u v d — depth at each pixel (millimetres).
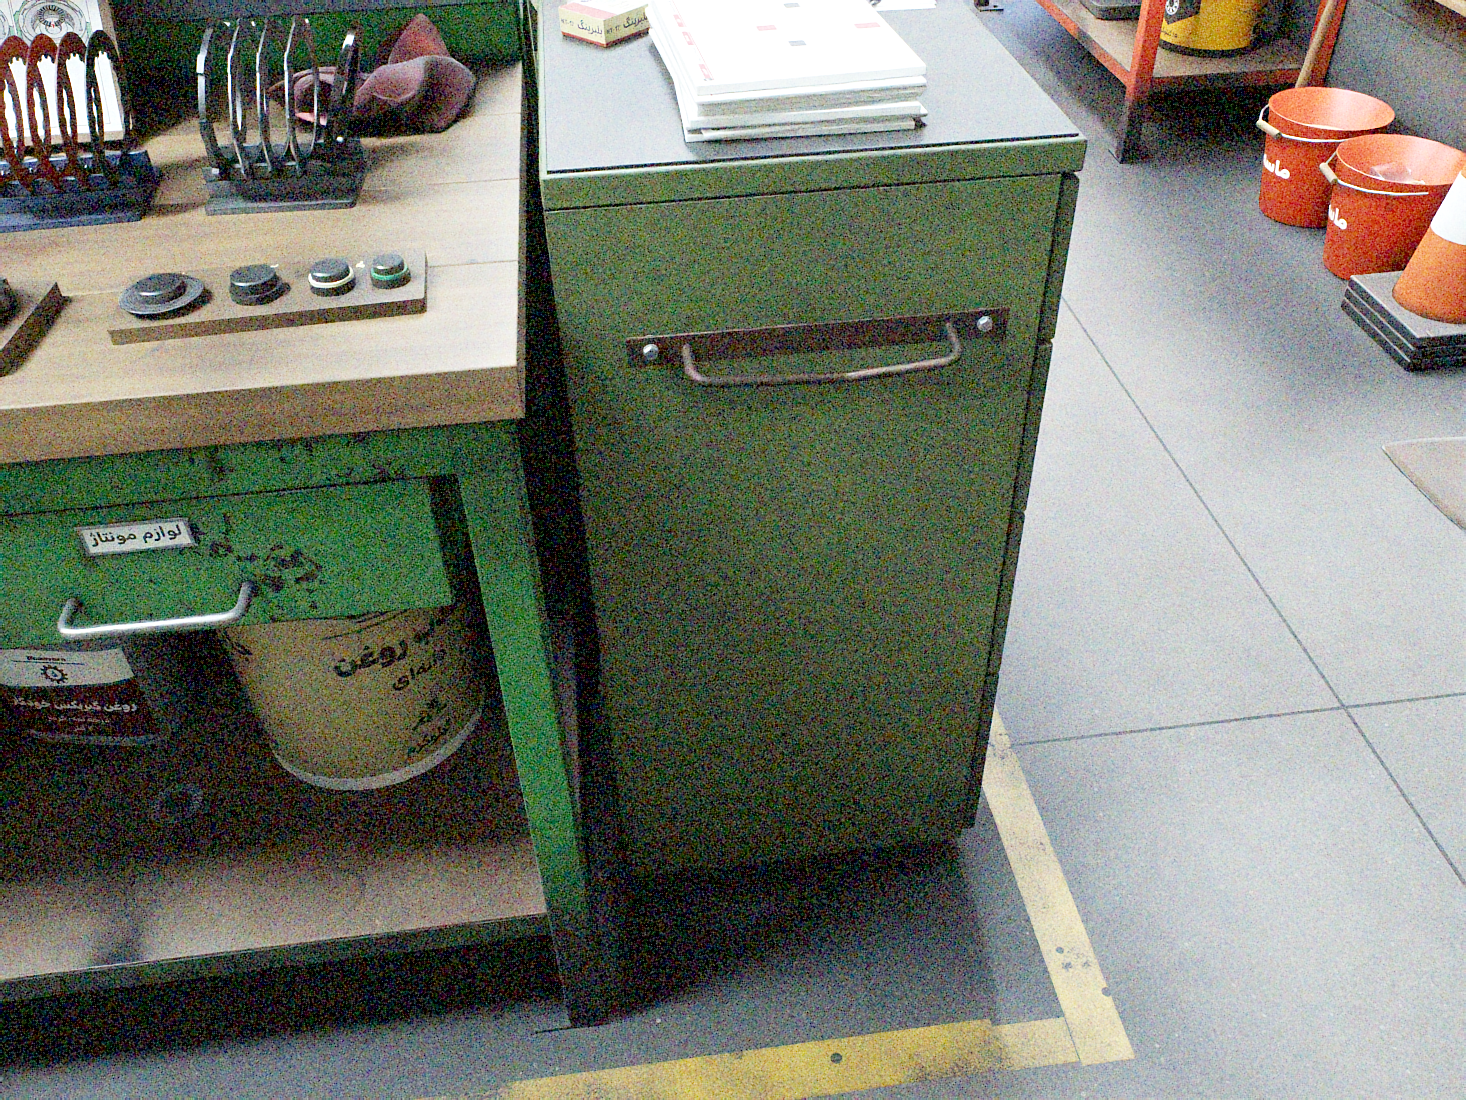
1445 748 1706
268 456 881
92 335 889
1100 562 2021
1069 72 3785
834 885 1555
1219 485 2174
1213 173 3191
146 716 1433
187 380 839
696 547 1169
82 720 1436
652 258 976
